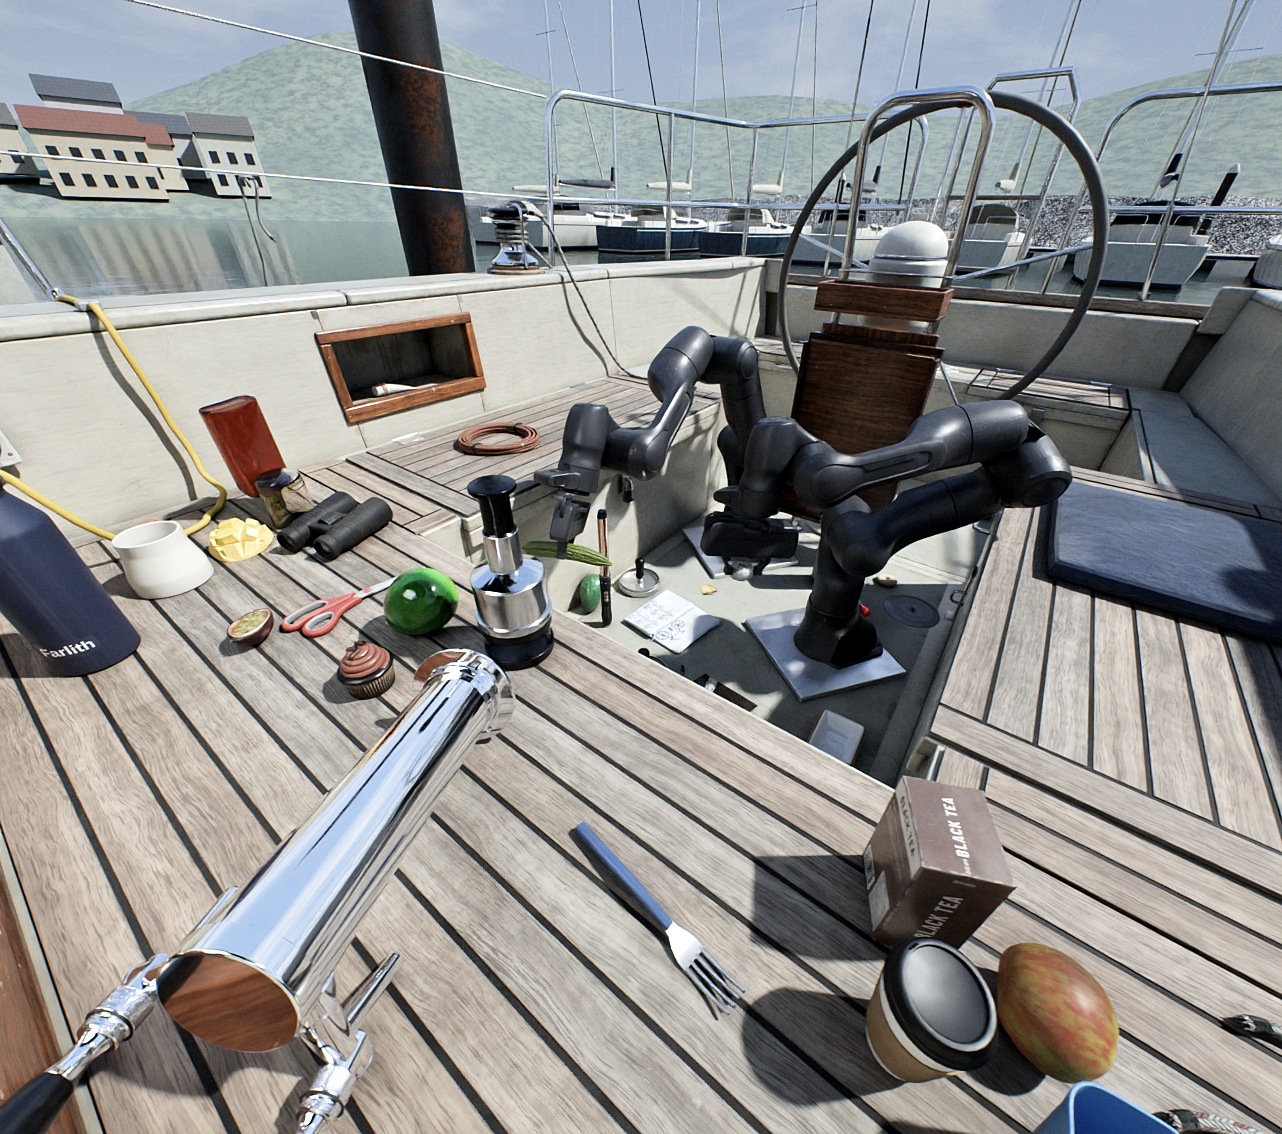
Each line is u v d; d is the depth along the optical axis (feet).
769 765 1.852
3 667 2.168
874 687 3.998
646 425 4.843
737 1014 1.266
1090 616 2.597
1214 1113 1.140
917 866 1.175
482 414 5.097
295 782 1.757
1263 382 4.622
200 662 2.212
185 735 1.906
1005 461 3.061
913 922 1.293
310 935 0.942
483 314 4.843
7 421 2.765
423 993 1.289
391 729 1.450
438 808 1.690
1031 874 1.553
